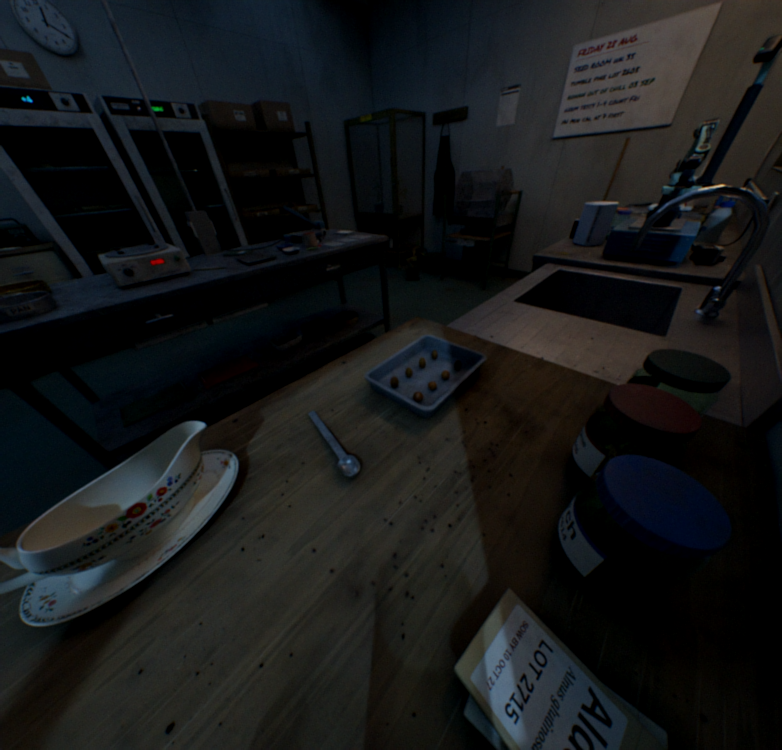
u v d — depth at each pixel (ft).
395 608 0.858
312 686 0.735
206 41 8.315
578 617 0.818
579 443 1.117
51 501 4.437
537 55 8.308
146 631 0.844
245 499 1.179
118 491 1.067
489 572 0.921
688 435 0.831
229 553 1.010
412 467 1.263
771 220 3.200
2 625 0.875
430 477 1.217
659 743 0.591
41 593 0.899
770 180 4.461
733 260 3.410
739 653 0.742
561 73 8.140
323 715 0.694
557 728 0.613
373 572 0.938
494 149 10.215
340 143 12.335
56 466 5.004
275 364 6.084
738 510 1.038
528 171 9.811
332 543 1.019
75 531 0.969
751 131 6.465
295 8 9.470
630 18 6.886
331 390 1.751
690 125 7.011
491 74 9.263
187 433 1.132
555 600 0.853
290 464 1.312
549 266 3.820
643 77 7.127
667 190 5.180
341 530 1.055
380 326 8.904
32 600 0.879
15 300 3.521
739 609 0.814
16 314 3.191
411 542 1.008
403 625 0.824
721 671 0.718
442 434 1.412
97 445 4.044
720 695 0.687
